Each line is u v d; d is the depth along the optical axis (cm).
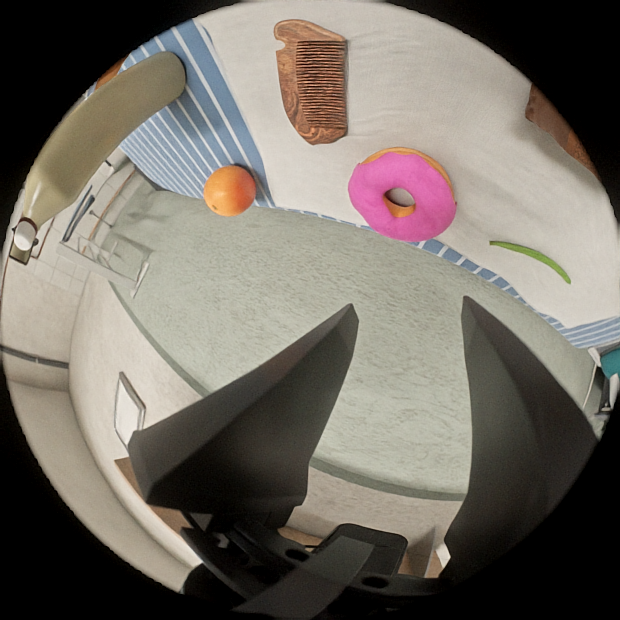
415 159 9.0
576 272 5.5
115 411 36.3
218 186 17.8
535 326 23.8
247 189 19.8
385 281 33.8
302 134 12.2
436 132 7.6
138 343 41.8
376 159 10.5
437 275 32.1
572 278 6.5
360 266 35.4
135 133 12.2
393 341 30.7
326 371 5.2
